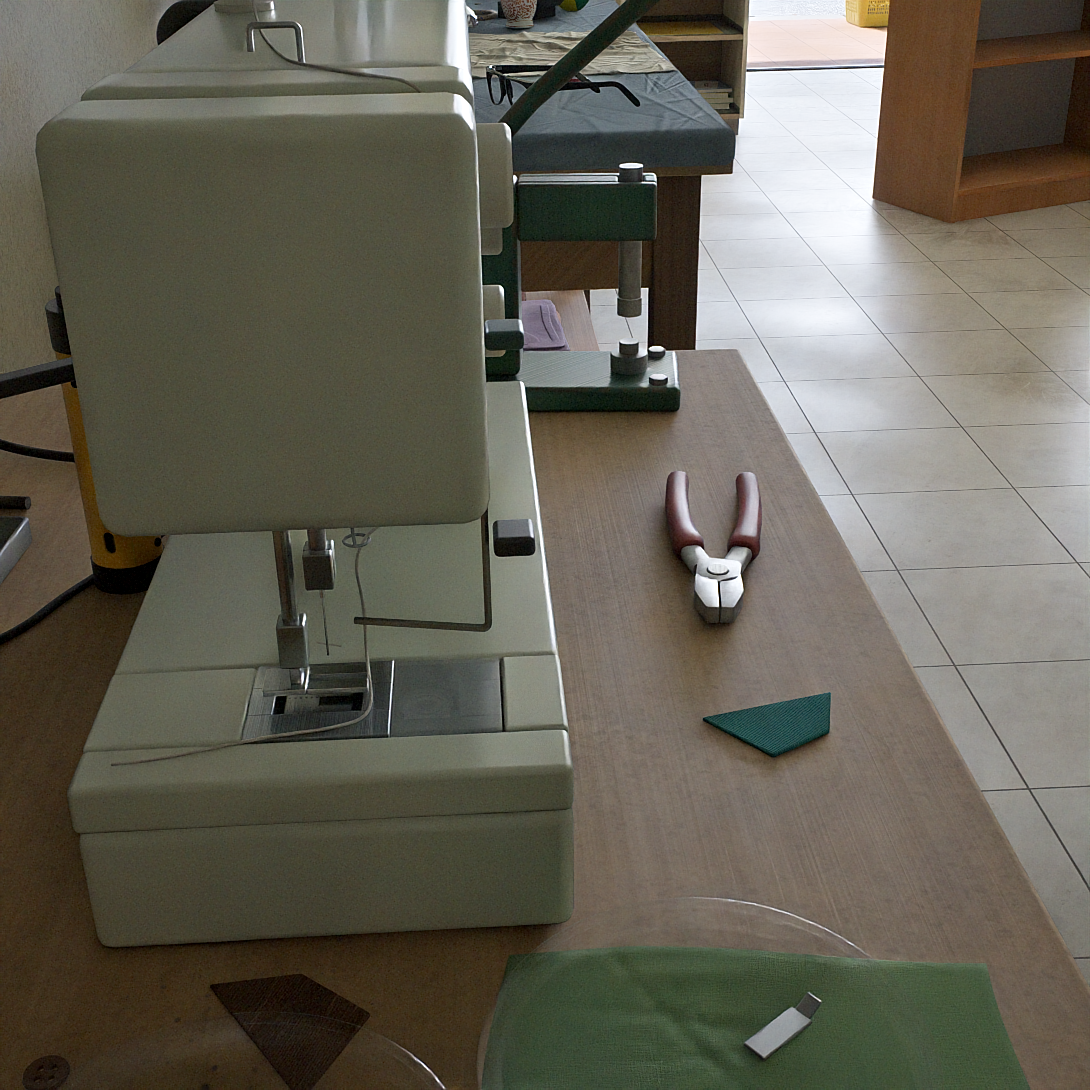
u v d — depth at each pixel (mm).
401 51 493
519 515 660
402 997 493
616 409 975
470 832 493
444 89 437
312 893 501
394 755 491
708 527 816
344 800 484
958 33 4159
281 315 407
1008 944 511
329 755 492
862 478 2694
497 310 741
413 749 494
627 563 778
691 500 849
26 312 1346
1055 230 4265
